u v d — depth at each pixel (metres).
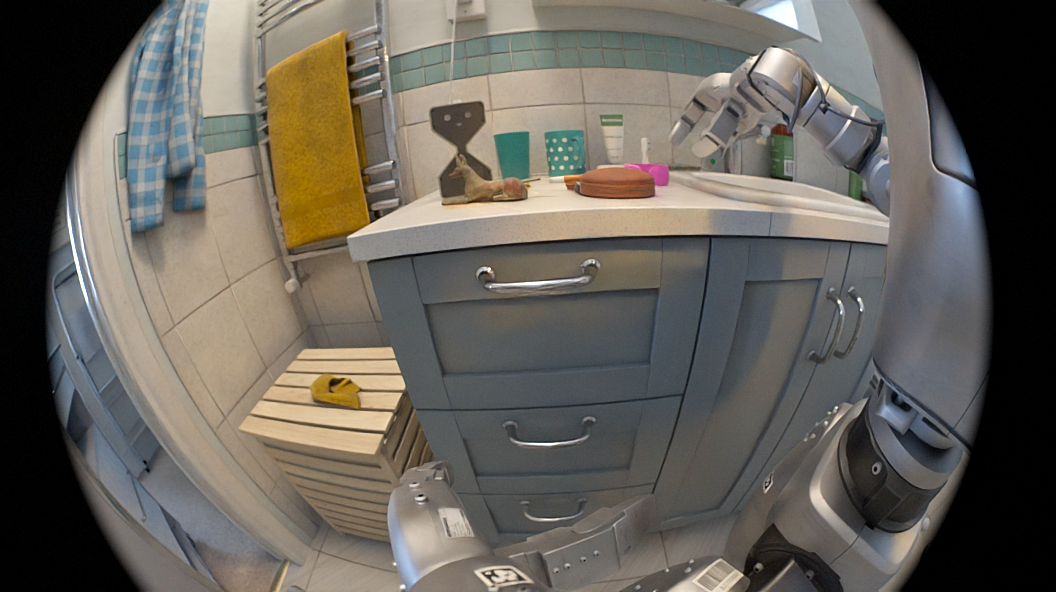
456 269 0.346
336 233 0.682
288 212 0.630
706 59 0.530
